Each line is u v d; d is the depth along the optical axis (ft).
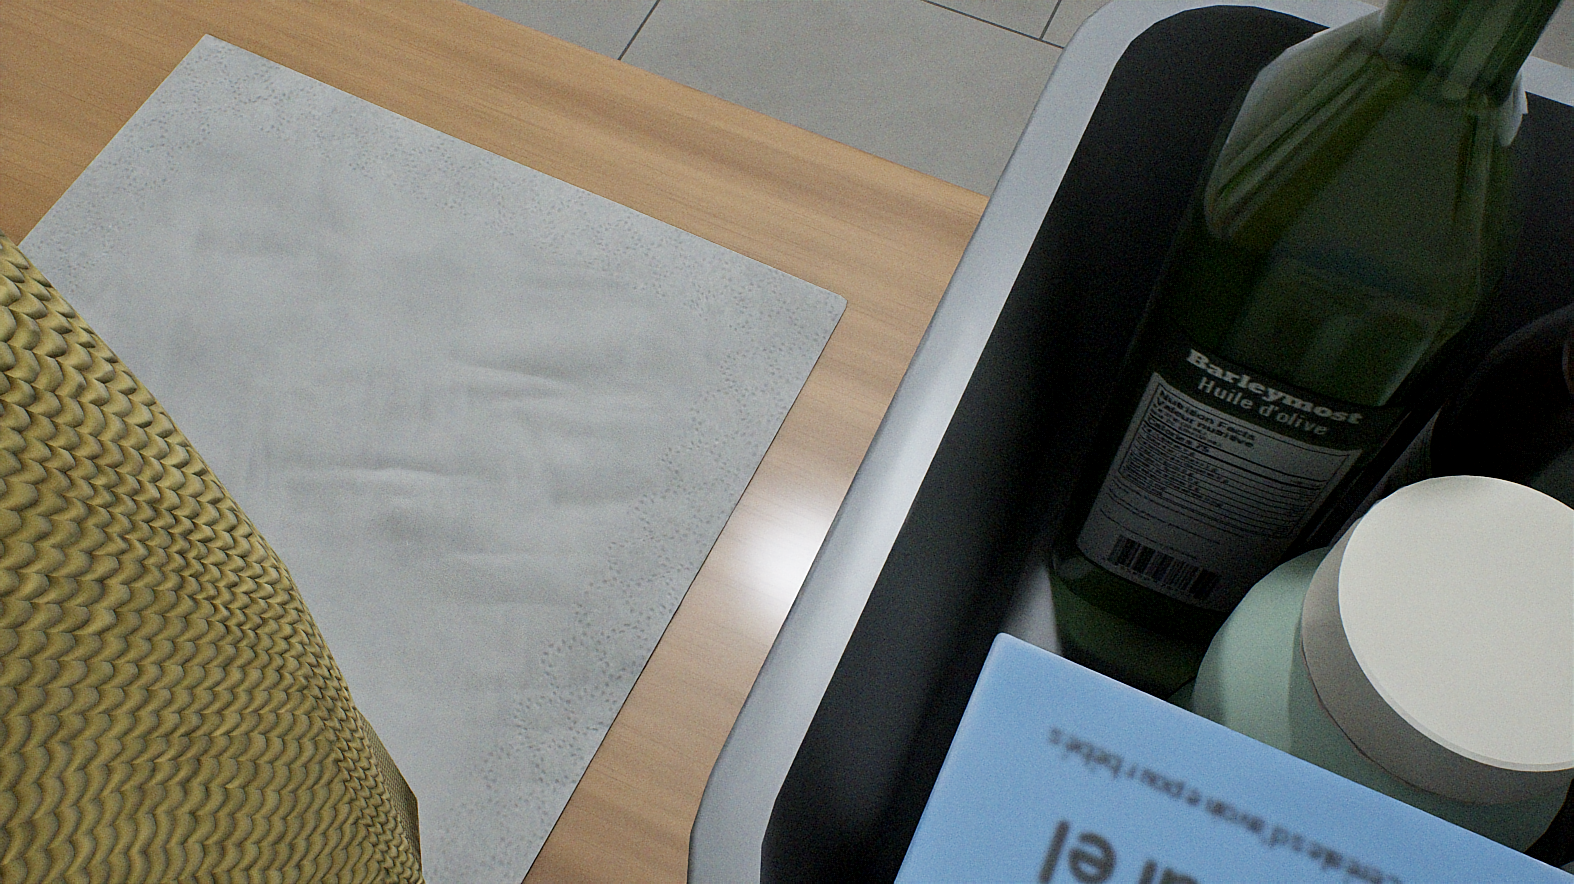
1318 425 1.125
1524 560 0.962
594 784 1.476
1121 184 1.360
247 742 0.573
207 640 0.534
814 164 1.839
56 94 1.872
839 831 1.191
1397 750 0.942
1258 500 1.245
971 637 1.535
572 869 1.438
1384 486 1.350
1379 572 0.957
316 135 1.844
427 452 1.641
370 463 1.634
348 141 1.840
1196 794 0.823
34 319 0.433
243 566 0.555
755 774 0.919
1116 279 1.482
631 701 1.516
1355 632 0.937
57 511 0.445
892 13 4.057
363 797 0.688
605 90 1.889
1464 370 1.433
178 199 1.796
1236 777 0.828
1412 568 0.958
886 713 1.213
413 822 1.233
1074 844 0.809
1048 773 0.827
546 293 1.741
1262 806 0.821
